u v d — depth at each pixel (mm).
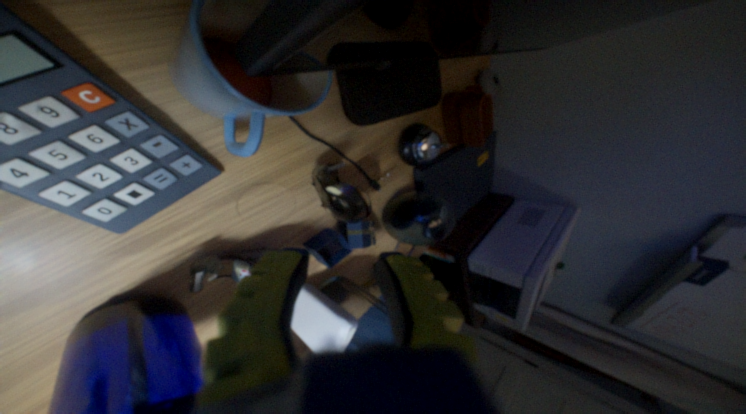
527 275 512
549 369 1850
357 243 324
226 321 70
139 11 159
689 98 393
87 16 146
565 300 999
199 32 114
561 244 561
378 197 389
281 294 83
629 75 413
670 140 444
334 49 107
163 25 169
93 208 163
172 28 172
